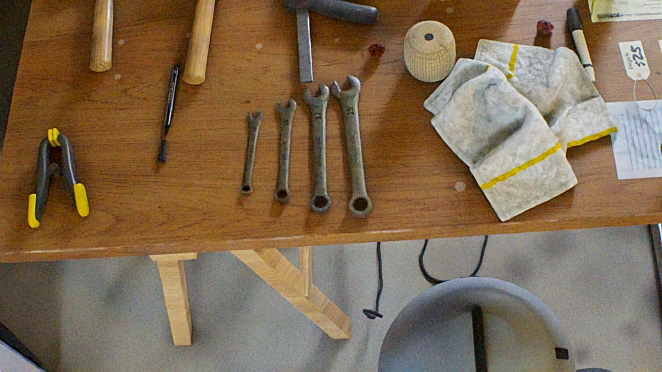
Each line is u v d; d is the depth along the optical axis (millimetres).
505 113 1235
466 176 1235
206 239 1243
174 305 1728
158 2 1453
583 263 1928
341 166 1268
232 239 1238
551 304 1897
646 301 1869
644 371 1802
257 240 1235
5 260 1298
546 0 1354
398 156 1263
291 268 1646
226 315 1984
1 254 1278
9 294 2078
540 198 1201
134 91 1376
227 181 1281
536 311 1469
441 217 1212
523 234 1978
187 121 1337
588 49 1304
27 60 1436
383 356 1529
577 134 1231
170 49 1404
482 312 1439
